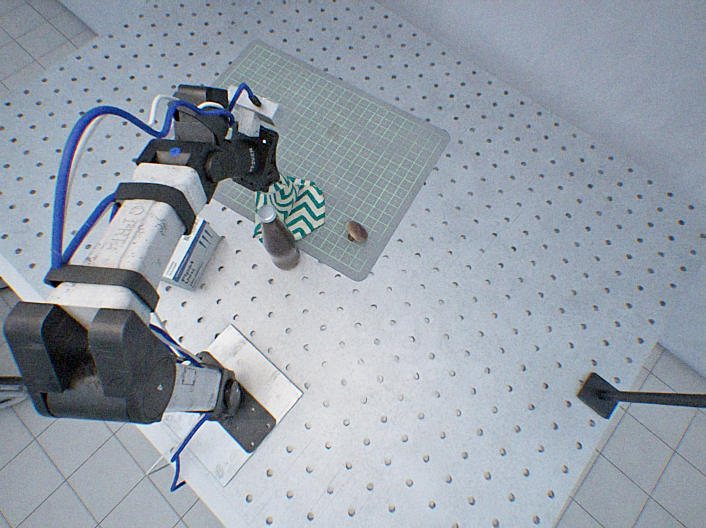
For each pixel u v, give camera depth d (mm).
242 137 580
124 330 281
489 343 746
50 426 1406
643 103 943
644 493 1367
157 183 378
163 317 752
